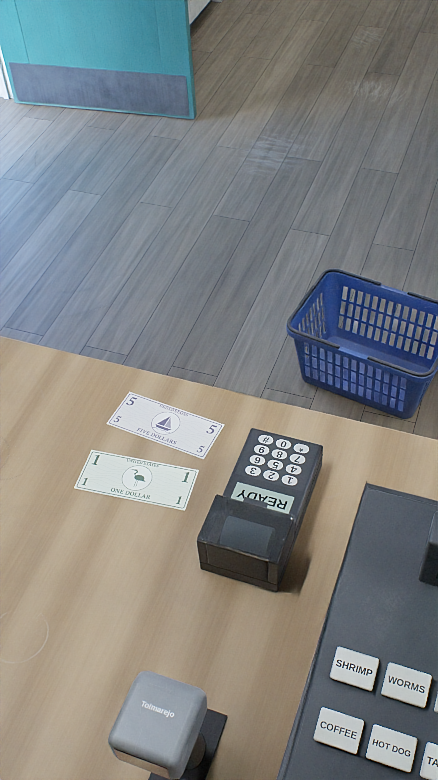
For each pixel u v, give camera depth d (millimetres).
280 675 902
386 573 753
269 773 834
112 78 3390
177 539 1026
